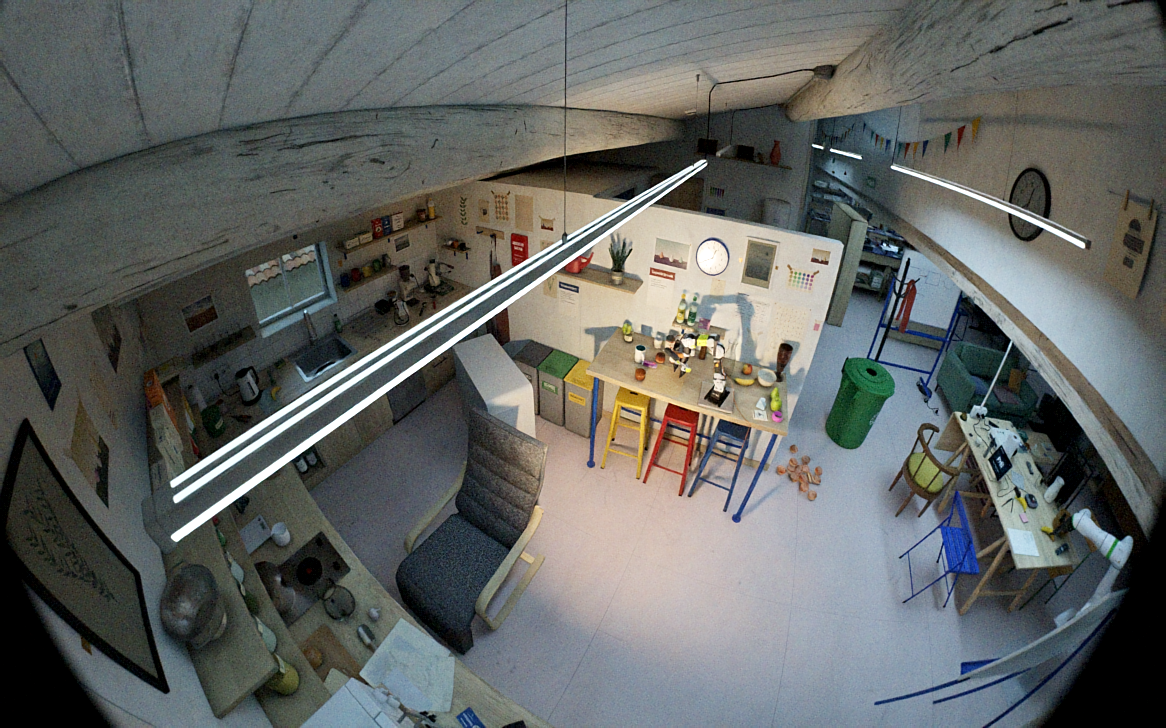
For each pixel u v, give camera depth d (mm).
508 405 2380
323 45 386
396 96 750
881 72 712
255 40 285
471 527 1895
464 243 3603
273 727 275
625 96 1625
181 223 383
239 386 1754
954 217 1635
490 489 1947
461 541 1778
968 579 1068
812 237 2052
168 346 1410
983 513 1431
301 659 500
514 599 1741
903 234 2728
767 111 3594
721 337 2431
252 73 348
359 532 1983
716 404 2084
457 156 1028
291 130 576
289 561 1011
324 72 469
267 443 158
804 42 887
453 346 2843
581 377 3034
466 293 3644
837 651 1144
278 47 329
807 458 2616
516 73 870
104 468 298
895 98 743
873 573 1527
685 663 1347
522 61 782
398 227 3188
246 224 518
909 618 1100
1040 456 1262
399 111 832
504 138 1206
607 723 1061
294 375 2197
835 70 1253
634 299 2846
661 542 2151
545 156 1502
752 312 2383
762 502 2353
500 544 1838
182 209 380
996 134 1114
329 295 2913
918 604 1150
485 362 2681
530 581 1880
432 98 874
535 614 1673
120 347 705
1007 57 219
